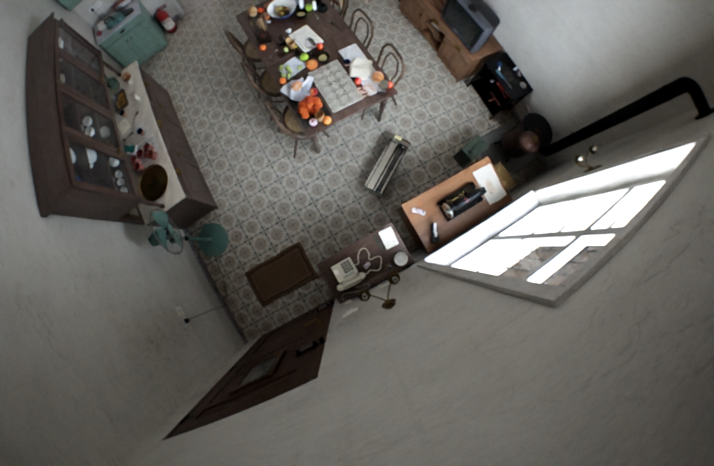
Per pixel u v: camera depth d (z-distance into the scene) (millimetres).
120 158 1940
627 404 289
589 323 530
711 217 440
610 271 641
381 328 1386
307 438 721
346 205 3362
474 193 2386
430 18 3172
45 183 1233
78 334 1194
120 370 1362
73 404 917
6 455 426
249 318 3279
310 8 2633
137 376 1468
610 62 1760
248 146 3372
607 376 368
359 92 2644
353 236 3348
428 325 1110
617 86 1832
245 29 2666
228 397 1463
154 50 3287
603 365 397
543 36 2268
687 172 711
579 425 323
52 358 943
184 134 3209
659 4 1026
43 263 1148
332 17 2690
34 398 723
